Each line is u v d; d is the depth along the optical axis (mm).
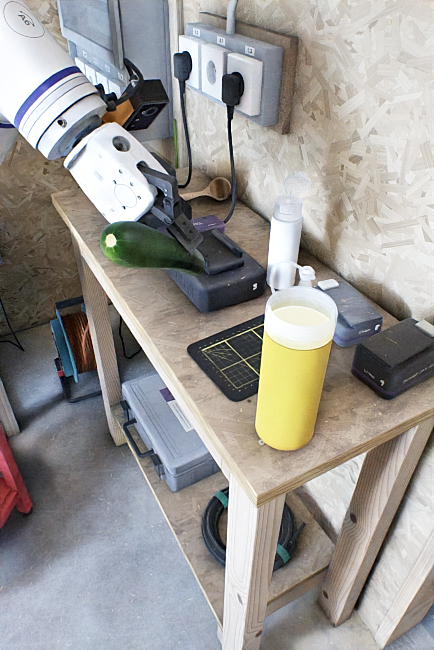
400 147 701
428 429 763
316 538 1188
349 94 755
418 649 1185
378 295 832
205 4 1028
